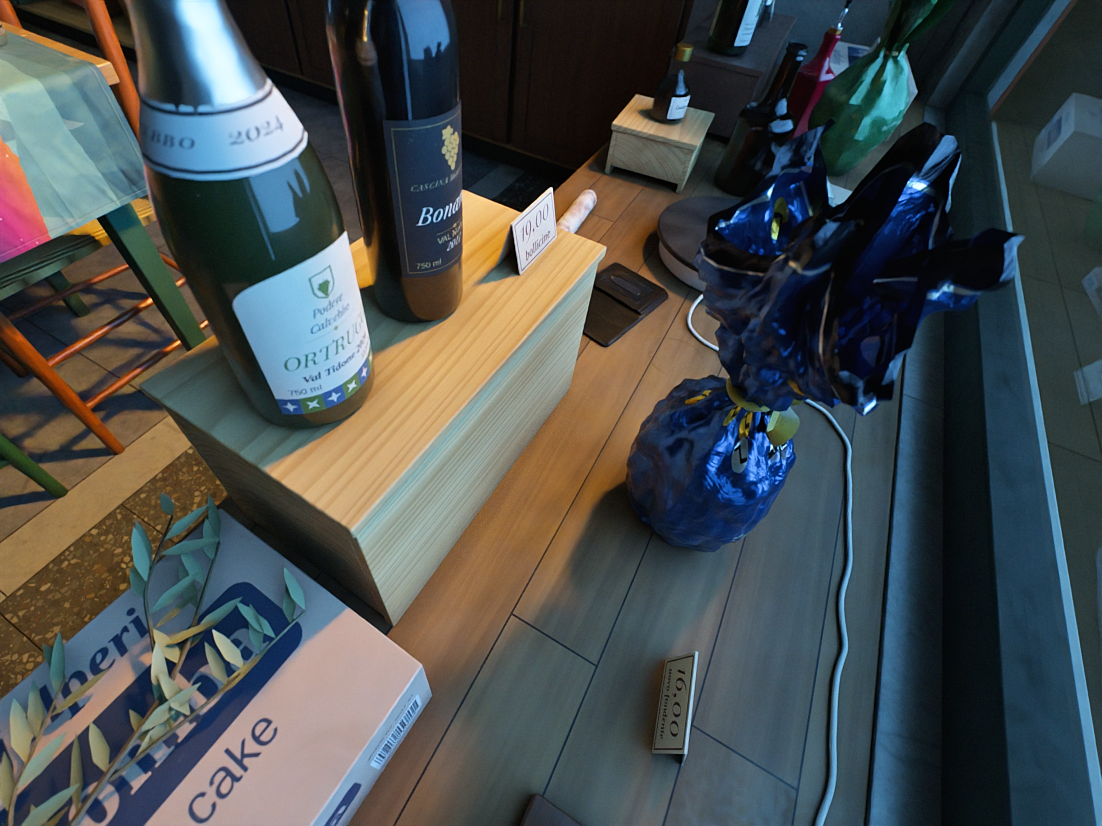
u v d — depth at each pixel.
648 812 0.401
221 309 0.262
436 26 0.271
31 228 0.732
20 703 0.324
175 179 0.217
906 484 0.617
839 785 0.421
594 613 0.495
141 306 1.087
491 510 0.556
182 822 0.293
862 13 1.613
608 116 1.795
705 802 0.408
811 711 0.454
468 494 0.491
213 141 0.210
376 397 0.368
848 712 0.456
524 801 0.400
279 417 0.331
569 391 0.673
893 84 0.978
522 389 0.491
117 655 0.344
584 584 0.512
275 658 0.350
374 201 0.336
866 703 0.461
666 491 0.461
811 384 0.311
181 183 0.217
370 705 0.336
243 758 0.314
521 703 0.442
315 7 2.090
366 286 0.445
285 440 0.339
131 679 0.336
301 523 0.387
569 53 1.723
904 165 0.359
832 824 0.404
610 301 0.793
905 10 0.904
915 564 0.551
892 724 0.452
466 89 1.995
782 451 0.435
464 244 0.495
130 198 0.828
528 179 2.120
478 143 2.192
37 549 1.029
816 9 1.659
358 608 0.482
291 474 0.324
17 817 0.290
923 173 0.317
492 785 0.405
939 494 0.611
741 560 0.540
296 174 0.236
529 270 0.476
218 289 0.251
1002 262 0.234
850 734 0.445
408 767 0.408
